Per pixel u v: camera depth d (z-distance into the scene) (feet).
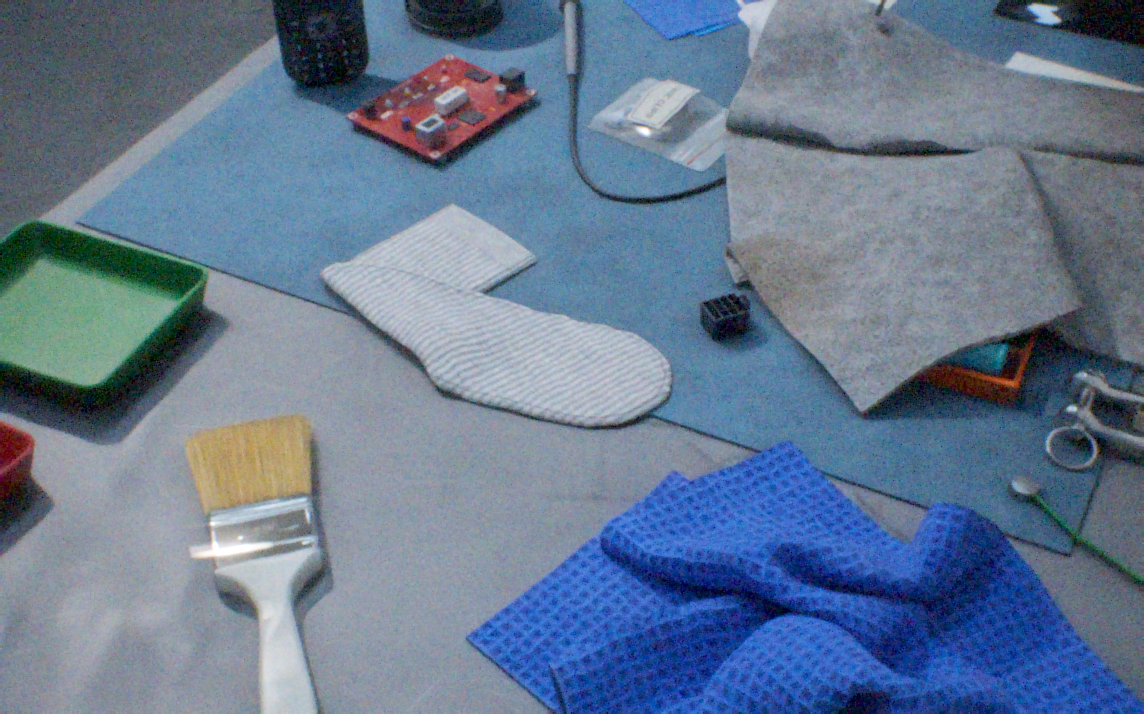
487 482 2.473
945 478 2.460
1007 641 2.212
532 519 2.412
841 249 2.797
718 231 2.957
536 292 2.824
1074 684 2.156
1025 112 3.178
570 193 3.056
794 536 2.338
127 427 2.578
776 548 2.158
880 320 2.617
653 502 2.372
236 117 3.278
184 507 2.440
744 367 2.664
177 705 2.157
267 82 3.382
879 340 2.599
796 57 3.247
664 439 2.543
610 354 2.670
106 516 2.427
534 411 2.578
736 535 2.317
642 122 3.174
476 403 2.613
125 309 2.790
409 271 2.803
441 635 2.244
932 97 3.241
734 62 3.424
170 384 2.657
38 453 2.534
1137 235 2.792
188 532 2.400
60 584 2.324
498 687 2.173
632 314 2.774
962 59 3.317
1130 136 3.032
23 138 7.946
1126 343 2.678
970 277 2.681
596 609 2.263
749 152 3.112
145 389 2.648
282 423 2.517
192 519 2.420
